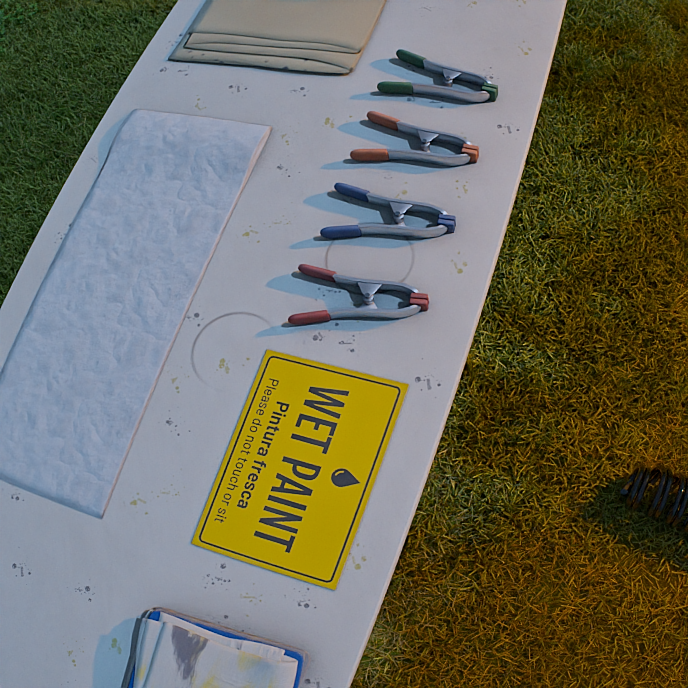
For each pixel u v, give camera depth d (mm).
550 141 1733
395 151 925
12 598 816
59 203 1012
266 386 862
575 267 1587
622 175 1680
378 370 850
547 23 996
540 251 1630
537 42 985
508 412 1529
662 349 1537
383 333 864
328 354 866
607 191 1670
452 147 940
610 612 1340
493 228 890
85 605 801
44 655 785
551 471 1487
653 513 1345
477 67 982
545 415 1481
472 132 944
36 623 801
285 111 1003
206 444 850
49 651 786
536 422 1527
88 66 2087
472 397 1545
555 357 1571
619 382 1529
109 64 2061
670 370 1508
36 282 970
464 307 860
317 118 990
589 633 1337
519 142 928
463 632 1398
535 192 1688
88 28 2159
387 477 804
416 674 1380
